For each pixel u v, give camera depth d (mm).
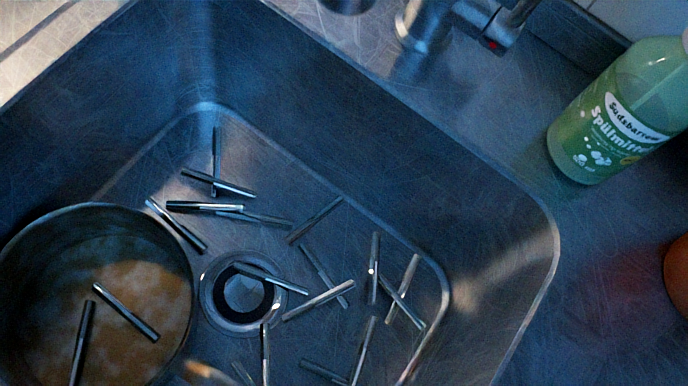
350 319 572
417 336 578
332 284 572
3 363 427
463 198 504
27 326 504
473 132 456
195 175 575
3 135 402
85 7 431
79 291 525
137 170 588
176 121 618
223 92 615
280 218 589
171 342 524
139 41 481
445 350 515
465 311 541
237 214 586
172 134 612
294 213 604
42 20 426
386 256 606
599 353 403
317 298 563
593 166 427
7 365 434
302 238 595
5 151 414
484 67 485
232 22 514
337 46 463
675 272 421
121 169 582
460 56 484
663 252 448
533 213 456
